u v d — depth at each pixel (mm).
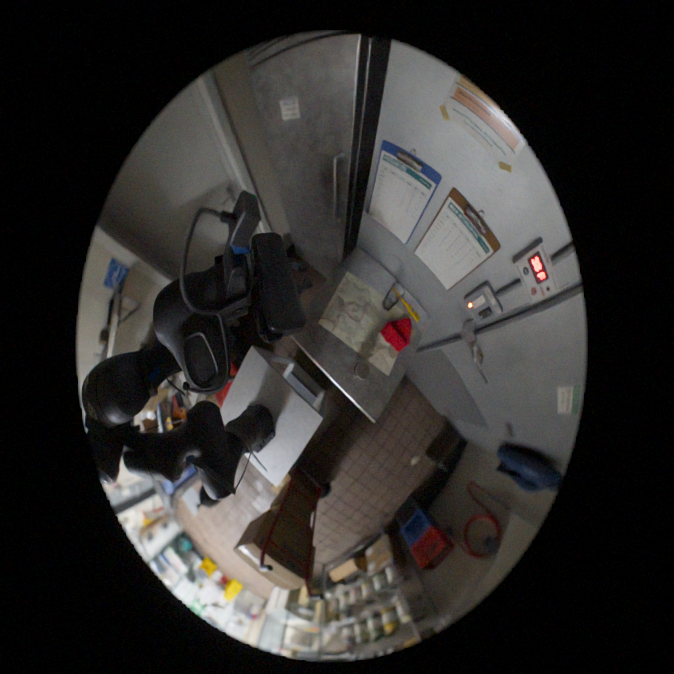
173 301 113
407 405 1448
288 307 239
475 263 297
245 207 93
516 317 216
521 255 117
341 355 662
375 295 702
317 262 1338
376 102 163
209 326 158
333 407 1452
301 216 911
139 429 102
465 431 1134
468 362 568
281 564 361
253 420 461
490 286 282
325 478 1334
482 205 162
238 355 1324
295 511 818
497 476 522
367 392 639
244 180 608
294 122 285
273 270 238
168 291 107
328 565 1062
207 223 673
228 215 92
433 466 1314
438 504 1016
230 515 1172
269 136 381
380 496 1284
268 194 868
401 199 369
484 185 118
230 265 138
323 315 687
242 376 613
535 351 153
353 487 1313
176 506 1008
